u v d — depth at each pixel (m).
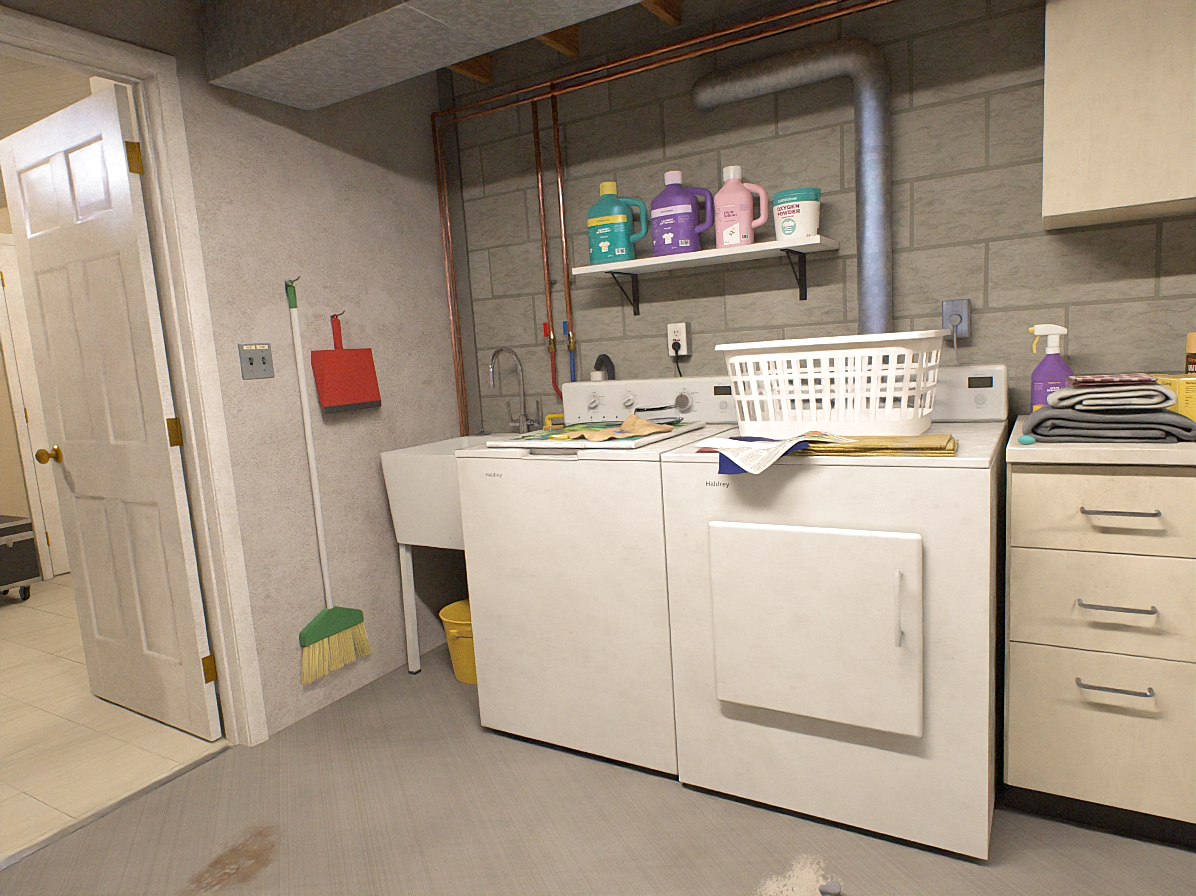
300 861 1.850
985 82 2.153
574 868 1.758
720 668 1.889
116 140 2.213
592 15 1.922
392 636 2.959
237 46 2.105
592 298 2.912
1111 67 1.751
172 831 2.008
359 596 2.814
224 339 2.339
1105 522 1.616
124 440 2.479
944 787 1.681
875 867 1.695
